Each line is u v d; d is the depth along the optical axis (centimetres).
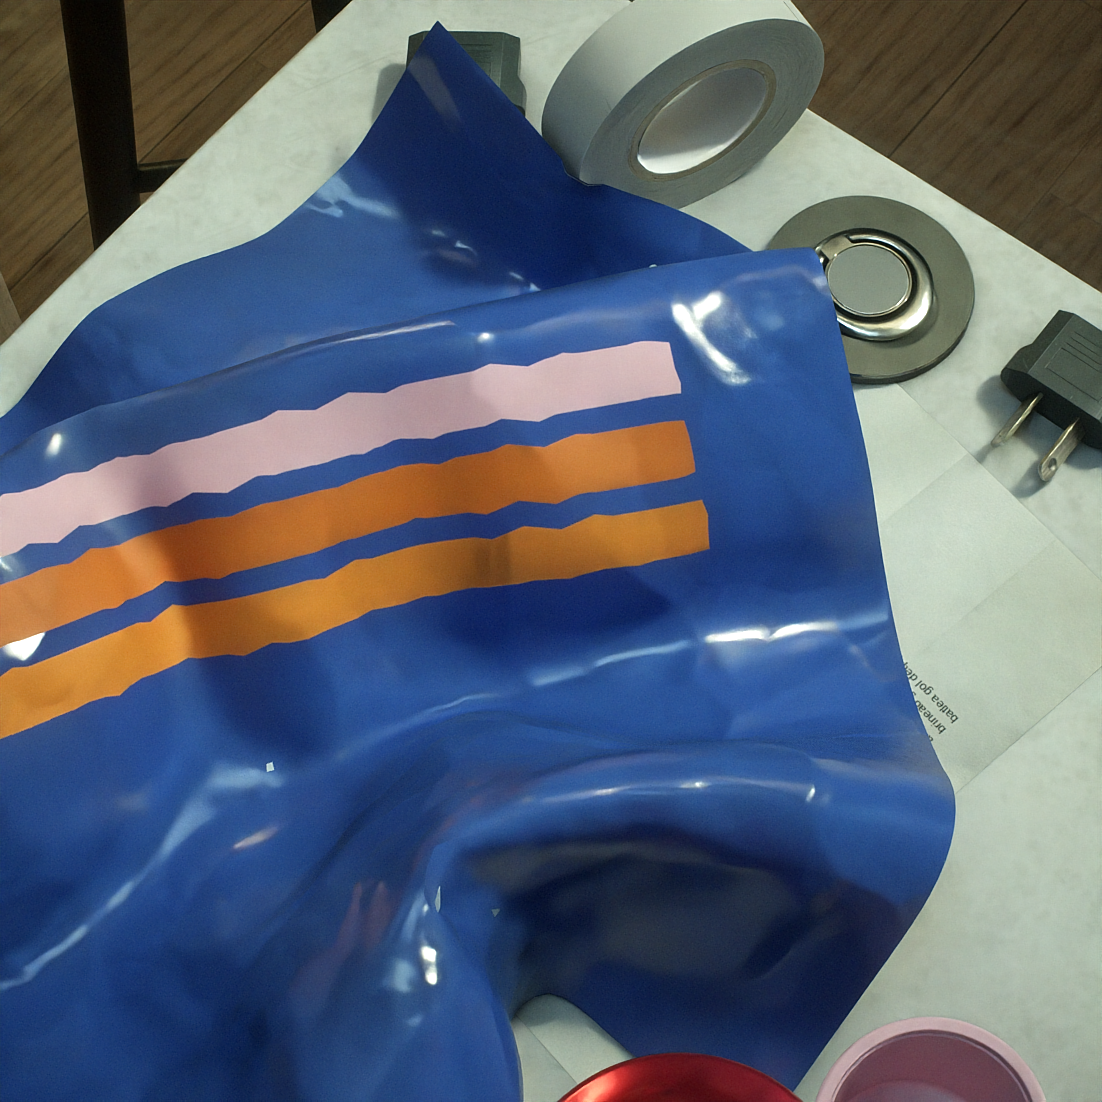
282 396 54.8
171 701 56.2
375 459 55.3
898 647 57.0
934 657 58.0
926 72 157.8
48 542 54.5
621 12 57.8
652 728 55.9
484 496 55.5
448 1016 47.0
